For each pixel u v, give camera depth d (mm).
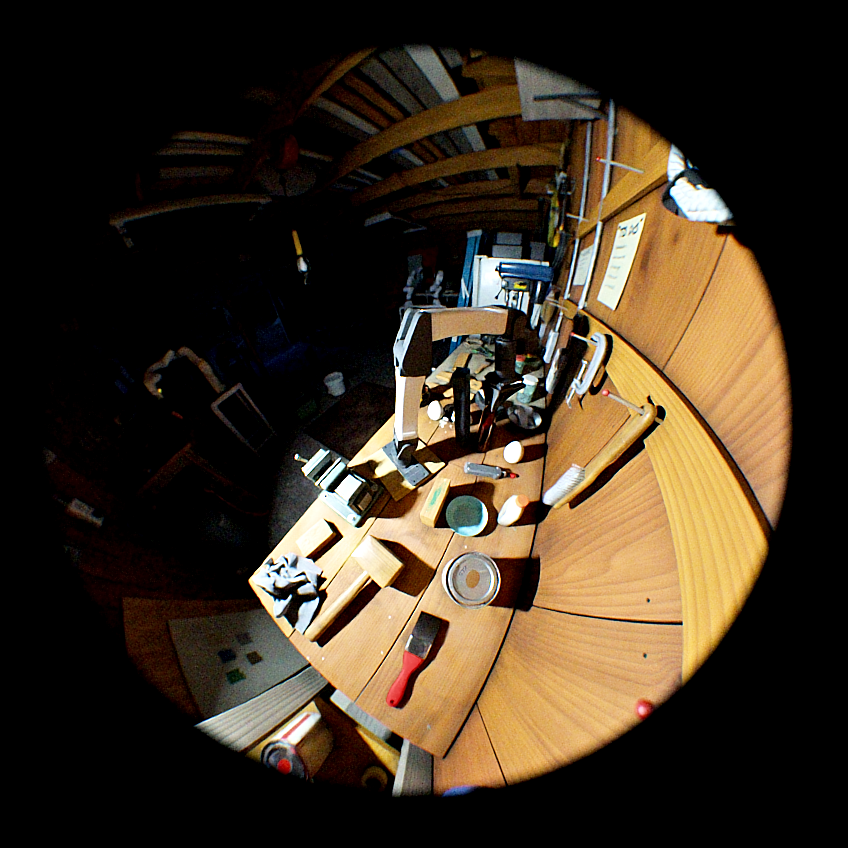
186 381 2507
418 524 466
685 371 98
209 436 1966
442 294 3482
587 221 335
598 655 71
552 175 871
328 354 4095
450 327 326
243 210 767
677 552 57
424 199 1690
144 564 320
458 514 472
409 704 154
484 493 513
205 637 296
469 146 712
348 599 306
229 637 381
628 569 106
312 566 379
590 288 401
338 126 434
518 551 378
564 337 673
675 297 101
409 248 4575
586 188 309
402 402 418
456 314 312
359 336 4899
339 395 2660
